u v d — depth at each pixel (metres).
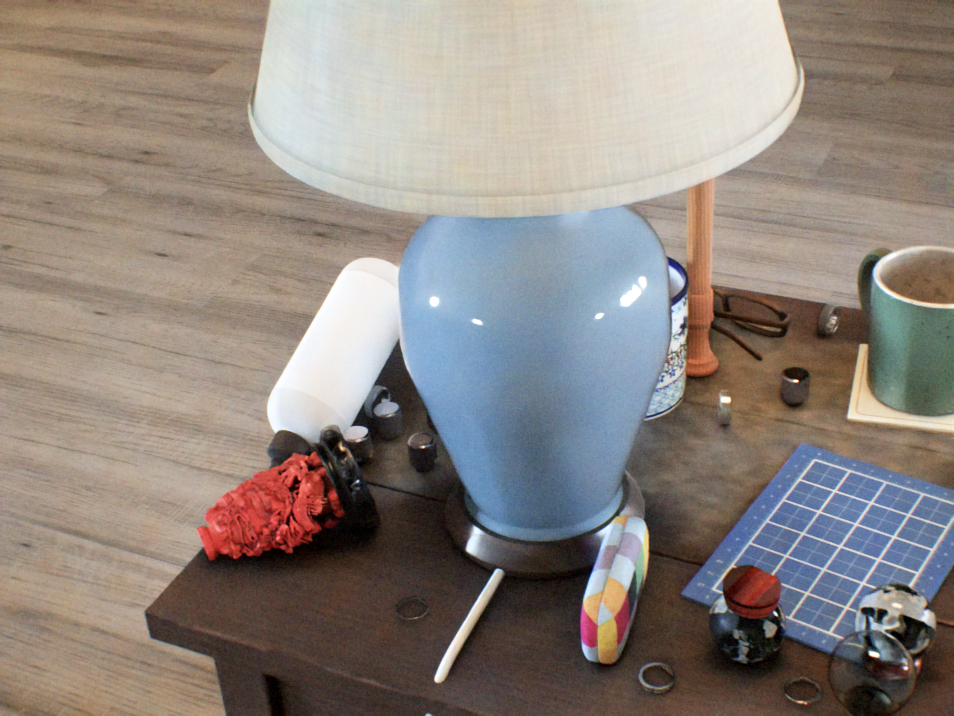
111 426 2.252
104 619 1.892
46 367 2.404
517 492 0.923
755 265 2.521
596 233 0.857
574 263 0.844
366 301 1.088
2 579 1.971
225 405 2.278
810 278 2.473
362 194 0.736
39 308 2.565
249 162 3.000
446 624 0.927
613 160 0.714
